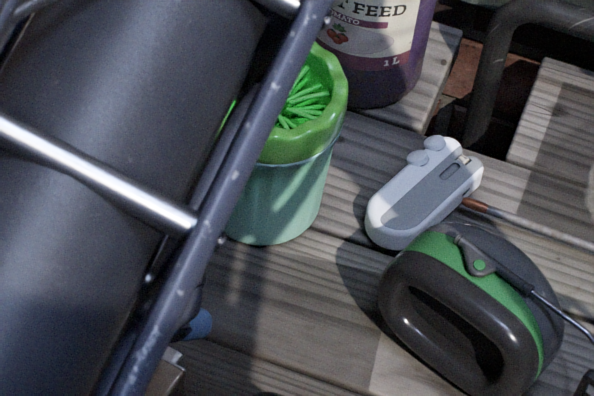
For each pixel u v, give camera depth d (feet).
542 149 3.930
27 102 1.403
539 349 3.300
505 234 3.768
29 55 1.436
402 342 3.569
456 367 3.441
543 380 3.542
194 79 1.445
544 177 3.879
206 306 3.581
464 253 3.324
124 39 1.422
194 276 1.366
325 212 3.762
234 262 3.657
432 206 3.692
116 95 1.404
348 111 3.950
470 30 4.252
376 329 3.583
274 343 3.540
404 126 3.948
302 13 1.446
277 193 3.523
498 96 4.366
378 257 3.699
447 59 4.078
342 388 3.492
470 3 4.186
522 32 4.186
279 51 1.451
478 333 3.386
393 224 3.653
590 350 3.598
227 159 1.401
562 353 3.587
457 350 3.458
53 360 1.343
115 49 1.417
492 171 3.876
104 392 1.491
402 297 3.436
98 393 1.489
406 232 3.653
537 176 3.879
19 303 1.332
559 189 3.861
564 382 3.543
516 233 3.773
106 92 1.403
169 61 1.431
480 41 4.268
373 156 3.872
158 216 1.379
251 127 1.405
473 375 3.429
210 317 3.055
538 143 3.940
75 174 1.371
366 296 3.633
